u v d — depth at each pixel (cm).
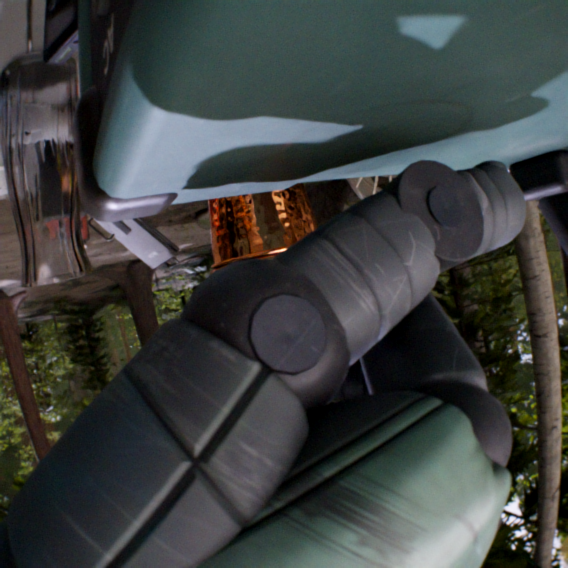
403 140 10.1
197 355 5.7
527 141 12.4
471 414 6.1
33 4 24.6
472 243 8.1
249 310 6.1
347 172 12.9
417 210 7.8
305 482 5.2
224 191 12.1
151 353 6.0
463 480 5.2
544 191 15.7
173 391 5.4
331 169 12.1
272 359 6.0
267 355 6.0
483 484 5.3
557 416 249.9
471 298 394.0
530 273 252.3
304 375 6.1
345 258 7.1
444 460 5.3
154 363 5.8
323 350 6.2
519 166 16.4
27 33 28.0
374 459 5.4
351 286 6.9
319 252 7.0
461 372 7.1
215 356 5.7
